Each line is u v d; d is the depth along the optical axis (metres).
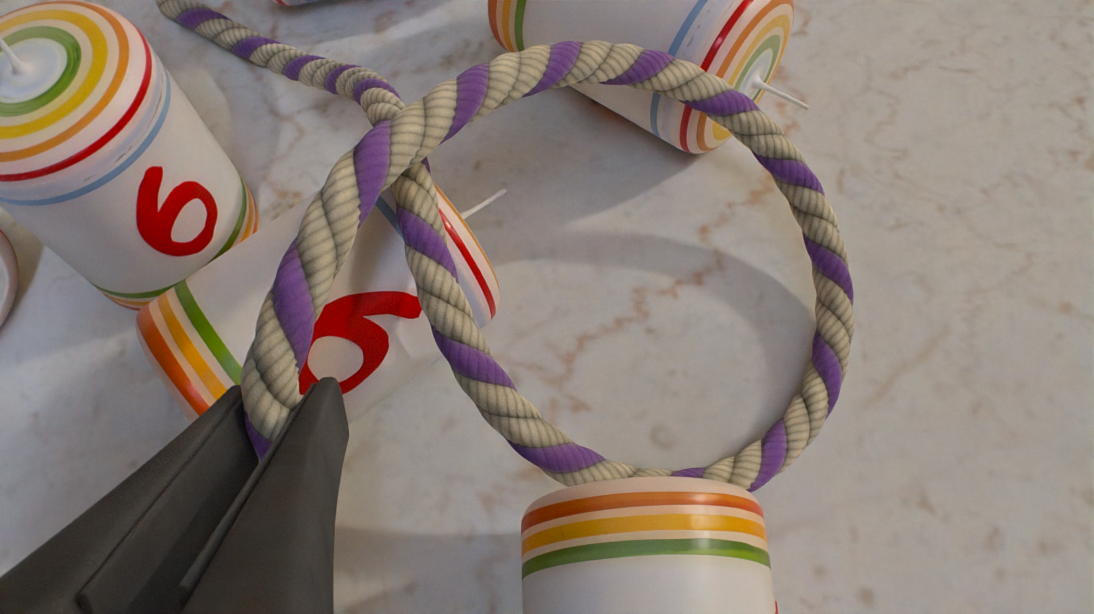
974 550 0.201
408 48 0.284
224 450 0.137
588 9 0.227
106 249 0.213
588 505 0.165
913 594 0.198
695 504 0.163
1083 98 0.253
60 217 0.199
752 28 0.215
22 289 0.255
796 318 0.230
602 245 0.245
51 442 0.233
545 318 0.237
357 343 0.193
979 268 0.232
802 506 0.209
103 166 0.191
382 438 0.225
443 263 0.182
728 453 0.216
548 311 0.238
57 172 0.186
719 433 0.219
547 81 0.181
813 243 0.222
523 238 0.248
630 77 0.197
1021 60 0.261
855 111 0.258
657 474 0.193
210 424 0.138
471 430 0.224
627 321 0.234
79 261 0.219
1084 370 0.218
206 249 0.232
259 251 0.196
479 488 0.218
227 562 0.098
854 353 0.225
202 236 0.228
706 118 0.225
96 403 0.237
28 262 0.259
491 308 0.211
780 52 0.242
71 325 0.248
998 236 0.236
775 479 0.212
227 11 0.298
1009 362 0.220
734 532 0.165
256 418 0.142
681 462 0.216
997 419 0.214
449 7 0.290
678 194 0.250
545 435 0.183
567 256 0.245
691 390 0.224
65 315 0.250
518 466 0.219
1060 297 0.227
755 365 0.226
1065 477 0.207
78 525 0.110
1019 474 0.208
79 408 0.237
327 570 0.113
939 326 0.226
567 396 0.226
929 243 0.237
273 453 0.128
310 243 0.144
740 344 0.229
